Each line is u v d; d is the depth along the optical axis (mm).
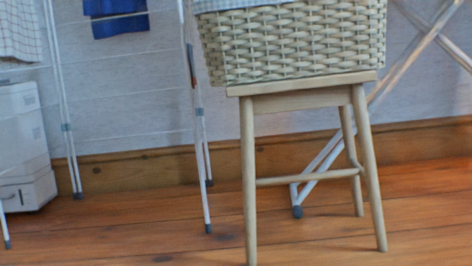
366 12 1150
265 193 1876
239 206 1759
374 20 1161
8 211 1928
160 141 2129
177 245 1467
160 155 2121
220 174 2118
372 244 1304
